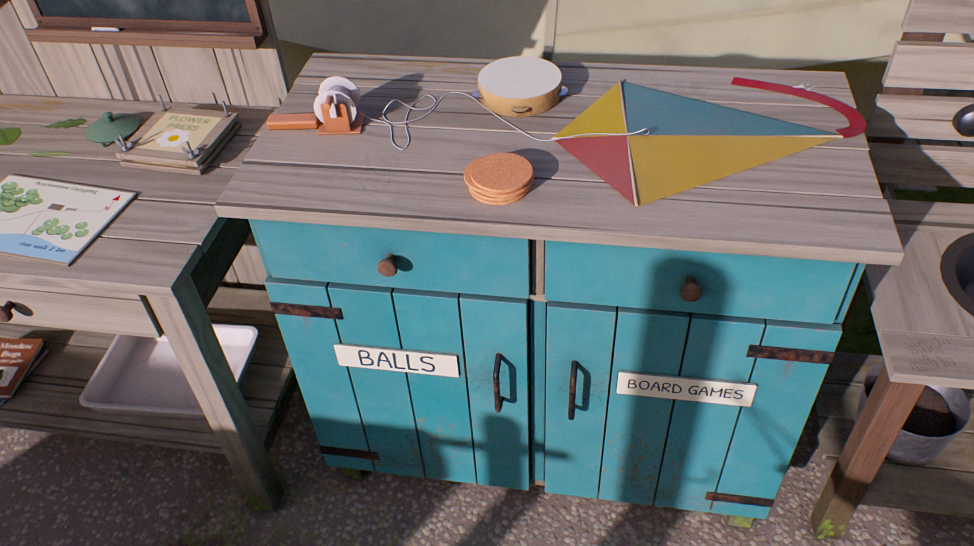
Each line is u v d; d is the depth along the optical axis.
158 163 1.530
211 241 1.407
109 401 1.833
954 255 1.479
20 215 1.450
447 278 1.311
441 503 1.842
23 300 1.401
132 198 1.475
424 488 1.873
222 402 1.546
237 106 1.708
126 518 1.855
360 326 1.435
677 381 1.384
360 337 1.457
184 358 1.461
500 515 1.811
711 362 1.343
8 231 1.417
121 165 1.550
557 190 1.238
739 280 1.205
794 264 1.165
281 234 1.304
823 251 1.114
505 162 1.250
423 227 1.212
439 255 1.276
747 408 1.413
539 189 1.243
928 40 1.395
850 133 1.300
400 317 1.398
